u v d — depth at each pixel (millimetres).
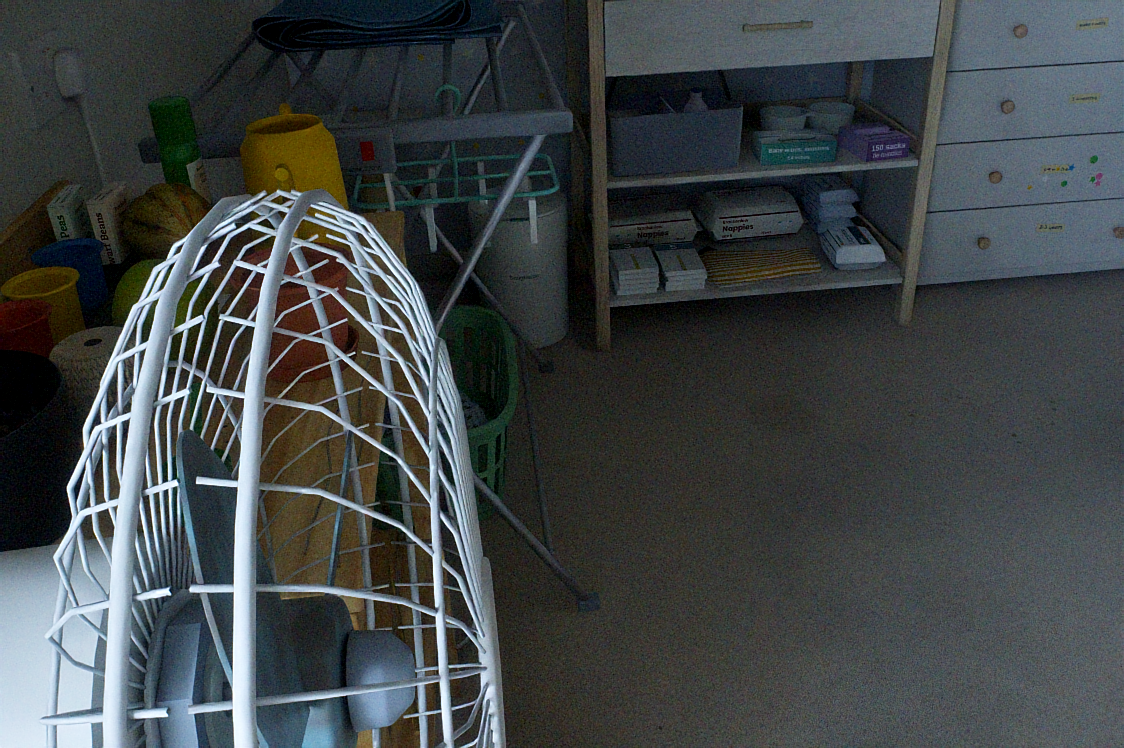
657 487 2070
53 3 1198
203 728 314
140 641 309
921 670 1601
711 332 2673
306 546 653
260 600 281
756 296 2858
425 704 493
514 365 2041
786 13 2227
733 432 2240
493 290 2558
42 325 851
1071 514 1932
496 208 1404
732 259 2673
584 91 2821
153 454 763
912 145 2504
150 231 1032
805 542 1894
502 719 324
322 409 218
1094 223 2732
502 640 1702
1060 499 1975
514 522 1646
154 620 318
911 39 2284
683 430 2256
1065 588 1752
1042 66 2500
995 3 2409
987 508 1960
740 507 1998
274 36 1779
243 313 980
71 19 1250
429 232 1439
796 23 2205
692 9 2201
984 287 2848
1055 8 2429
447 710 230
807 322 2701
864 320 2697
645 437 2237
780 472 2097
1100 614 1692
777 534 1919
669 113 2351
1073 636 1650
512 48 2743
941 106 2522
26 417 725
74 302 924
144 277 832
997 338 2575
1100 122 2588
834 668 1614
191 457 247
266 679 254
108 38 1375
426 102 2790
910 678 1588
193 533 223
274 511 692
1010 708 1525
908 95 2641
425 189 2228
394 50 2712
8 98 1061
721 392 2396
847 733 1499
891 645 1652
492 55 1647
